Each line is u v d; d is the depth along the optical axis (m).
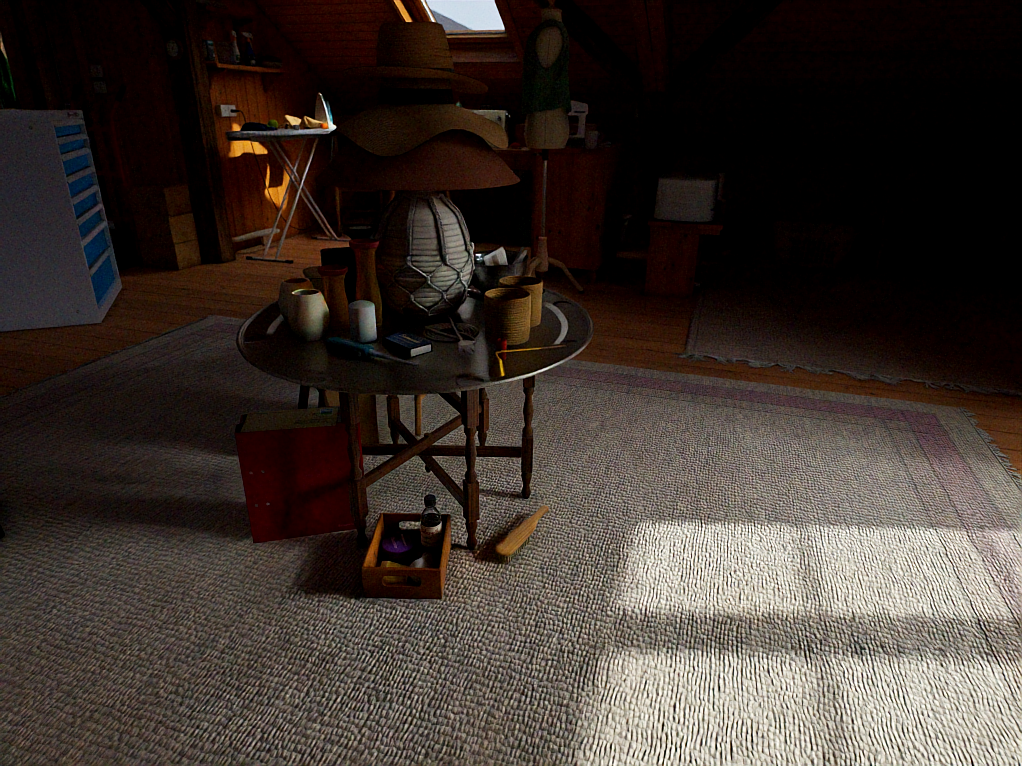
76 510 1.794
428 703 1.228
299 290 1.535
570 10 3.931
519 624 1.419
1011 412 2.479
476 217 6.645
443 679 1.280
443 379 1.329
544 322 1.695
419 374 1.354
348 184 1.446
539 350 1.498
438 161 1.448
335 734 1.165
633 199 6.105
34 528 1.716
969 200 5.299
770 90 4.782
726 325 3.420
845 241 4.598
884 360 2.965
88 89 4.469
